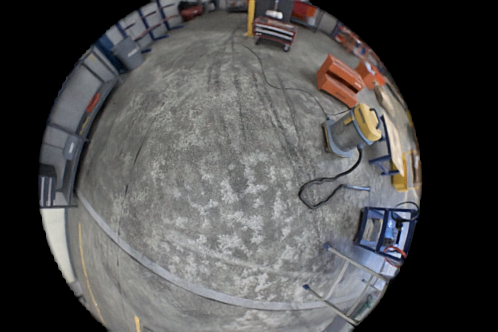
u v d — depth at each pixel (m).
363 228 0.688
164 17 0.935
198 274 0.826
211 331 0.716
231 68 1.042
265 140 0.929
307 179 0.881
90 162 1.003
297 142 0.918
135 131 0.996
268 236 0.846
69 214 0.943
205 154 0.933
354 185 0.851
